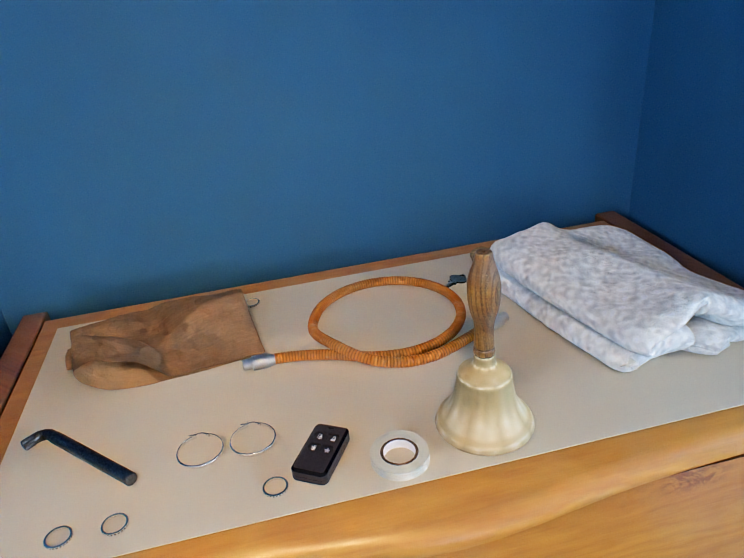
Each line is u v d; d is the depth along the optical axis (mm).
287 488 469
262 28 693
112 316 738
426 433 511
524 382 558
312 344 644
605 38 788
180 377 612
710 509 521
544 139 832
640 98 837
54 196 724
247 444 518
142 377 612
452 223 859
